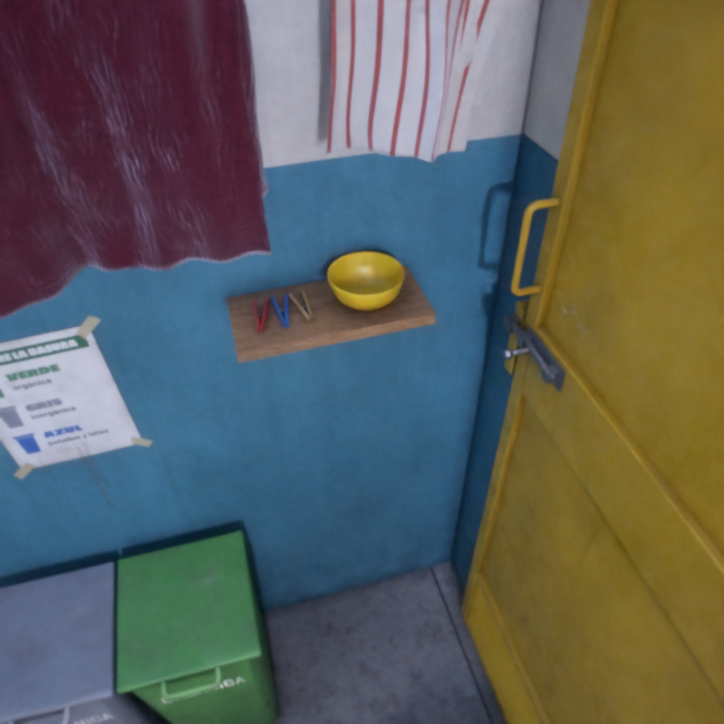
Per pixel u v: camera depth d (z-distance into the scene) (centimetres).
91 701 101.6
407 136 65.4
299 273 92.9
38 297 67.8
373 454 129.6
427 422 127.4
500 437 110.1
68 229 66.5
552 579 101.6
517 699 132.7
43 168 60.1
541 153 83.3
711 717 65.8
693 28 49.7
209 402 105.8
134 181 63.0
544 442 95.3
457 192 91.0
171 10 51.5
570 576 94.5
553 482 94.7
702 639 63.6
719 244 52.1
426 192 89.5
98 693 102.2
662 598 69.7
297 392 110.3
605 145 65.4
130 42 53.2
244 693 121.6
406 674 151.9
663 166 57.1
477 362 119.0
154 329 92.2
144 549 129.7
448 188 90.1
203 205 64.2
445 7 57.7
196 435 110.4
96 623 111.7
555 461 92.8
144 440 107.1
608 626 85.5
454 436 133.7
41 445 101.0
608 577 83.3
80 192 62.4
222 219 65.8
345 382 112.1
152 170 61.7
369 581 170.0
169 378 99.5
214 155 61.3
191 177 62.0
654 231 60.3
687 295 57.5
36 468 104.6
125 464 110.2
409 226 92.8
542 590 106.8
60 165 59.7
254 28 68.0
